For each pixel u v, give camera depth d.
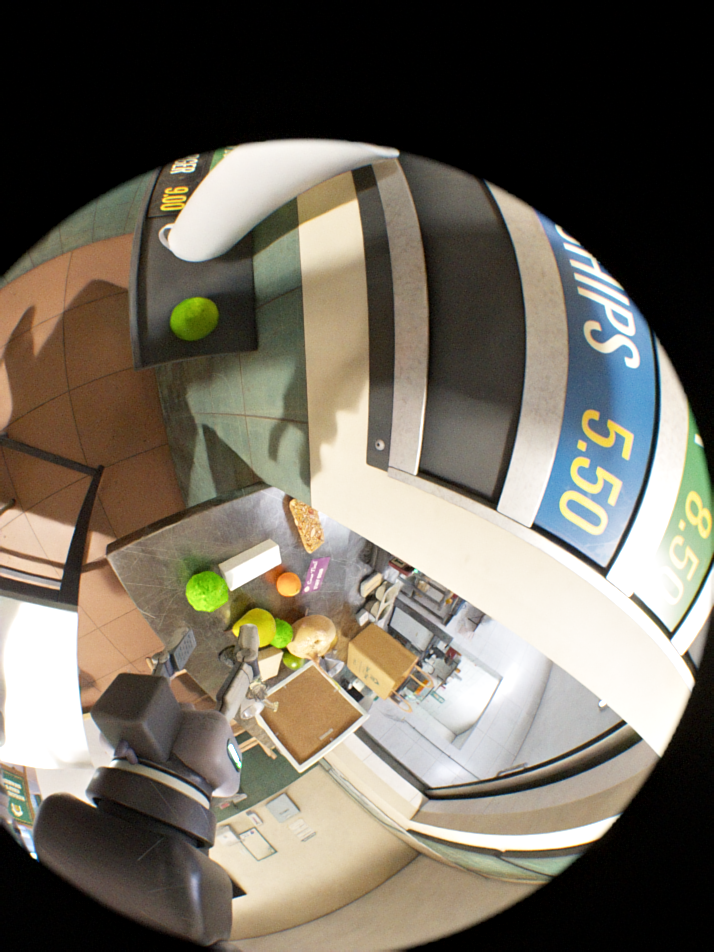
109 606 1.125
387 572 0.877
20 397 0.397
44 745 0.202
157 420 0.910
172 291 0.140
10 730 0.135
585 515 0.069
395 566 0.705
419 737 2.198
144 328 0.151
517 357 0.067
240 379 0.304
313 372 0.201
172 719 0.066
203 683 0.475
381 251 0.075
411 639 4.075
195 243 0.079
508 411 0.087
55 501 0.732
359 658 0.956
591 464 0.058
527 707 2.084
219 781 0.060
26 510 0.630
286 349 0.211
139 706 0.054
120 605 1.173
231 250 0.135
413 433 0.132
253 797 2.040
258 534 0.393
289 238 0.114
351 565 0.688
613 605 0.069
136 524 1.070
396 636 4.600
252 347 0.235
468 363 0.090
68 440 0.669
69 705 0.241
